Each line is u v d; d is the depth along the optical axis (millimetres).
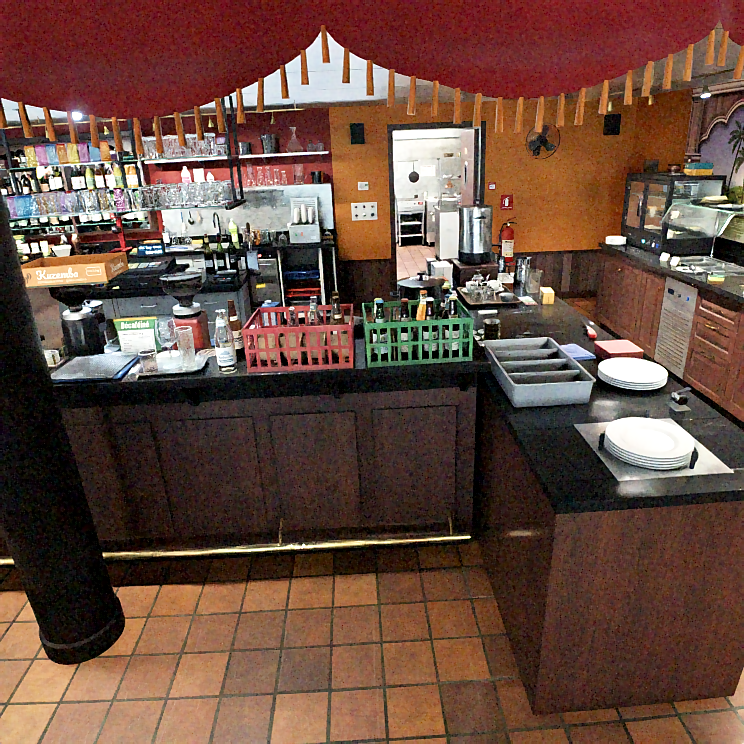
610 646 1760
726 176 4477
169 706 1959
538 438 1876
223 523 2555
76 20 687
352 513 2562
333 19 695
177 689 2024
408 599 2403
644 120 5963
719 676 1844
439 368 2068
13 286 1705
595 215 6543
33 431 1821
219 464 2435
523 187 6390
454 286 3959
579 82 726
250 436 2389
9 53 696
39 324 2493
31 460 1836
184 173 5993
